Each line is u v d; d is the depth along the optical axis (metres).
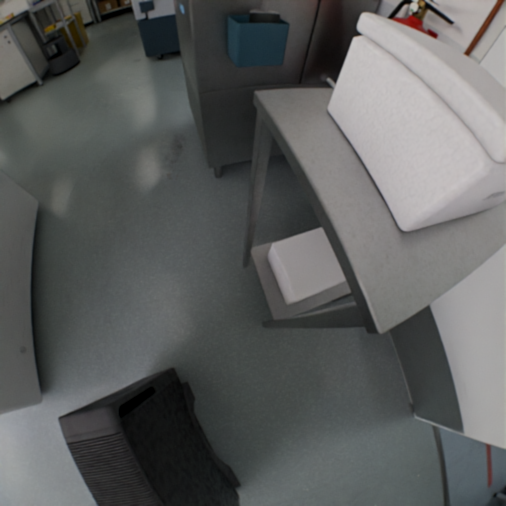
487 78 0.106
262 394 0.738
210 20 0.387
